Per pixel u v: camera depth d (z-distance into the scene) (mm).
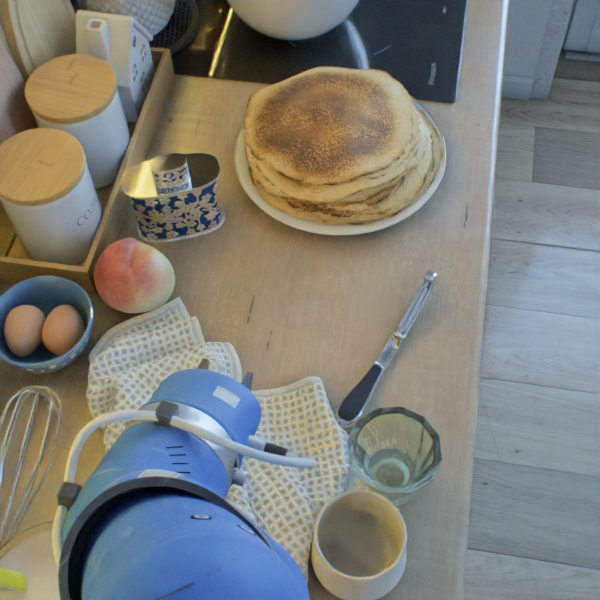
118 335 968
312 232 1045
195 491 383
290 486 836
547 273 2096
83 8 1180
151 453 518
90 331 931
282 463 551
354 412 902
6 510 832
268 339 969
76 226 969
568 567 1725
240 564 298
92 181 981
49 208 928
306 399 912
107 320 987
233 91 1174
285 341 967
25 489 842
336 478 862
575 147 2304
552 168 2268
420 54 1197
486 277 1010
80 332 931
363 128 1049
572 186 2235
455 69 1180
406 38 1214
